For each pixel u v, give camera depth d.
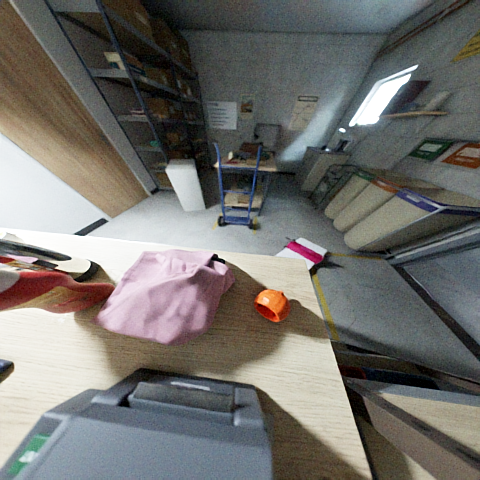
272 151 3.011
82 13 1.098
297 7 1.582
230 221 1.725
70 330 0.227
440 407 0.213
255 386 0.187
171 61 1.754
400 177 1.282
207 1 1.572
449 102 1.159
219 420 0.125
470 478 0.108
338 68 2.211
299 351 0.219
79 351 0.207
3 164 0.962
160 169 2.187
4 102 0.927
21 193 1.059
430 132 1.254
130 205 2.040
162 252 0.286
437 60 1.299
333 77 2.298
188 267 0.237
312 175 2.656
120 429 0.104
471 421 0.203
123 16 1.173
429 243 1.128
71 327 0.230
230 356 0.210
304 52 2.114
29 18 0.963
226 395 0.138
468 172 0.987
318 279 1.216
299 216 2.085
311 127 2.925
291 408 0.174
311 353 0.217
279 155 3.506
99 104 1.448
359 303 1.061
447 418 0.205
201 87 2.575
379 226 1.172
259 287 0.303
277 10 1.638
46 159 1.154
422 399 0.218
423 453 0.133
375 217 1.221
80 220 1.462
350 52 2.069
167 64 1.974
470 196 0.959
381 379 0.436
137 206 2.099
